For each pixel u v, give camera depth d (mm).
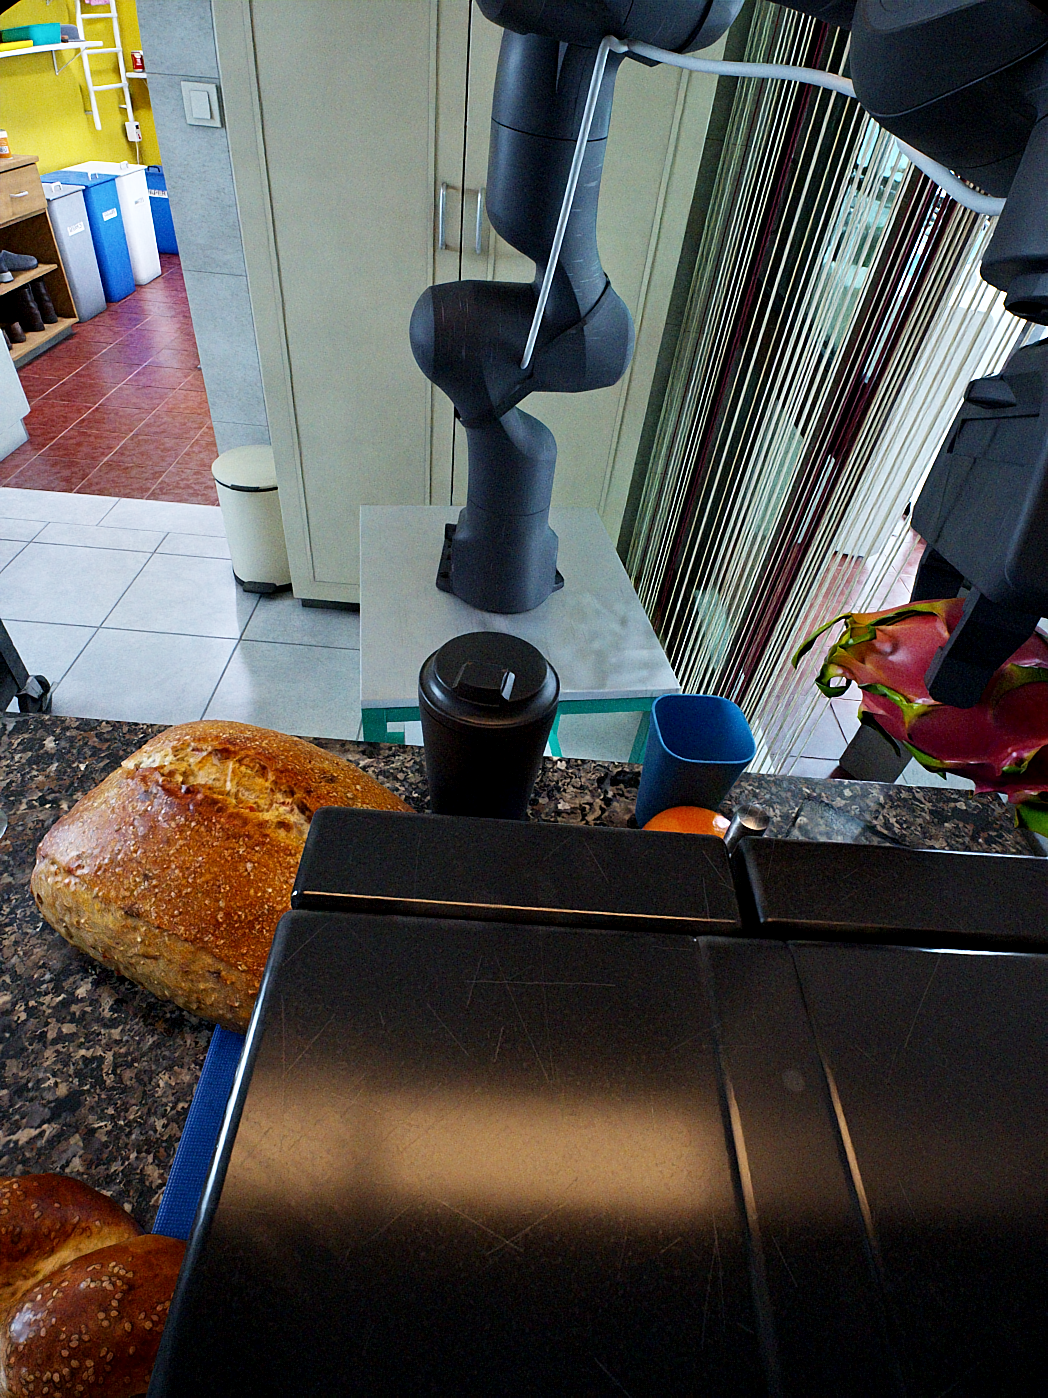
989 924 177
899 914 176
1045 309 250
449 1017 145
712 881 178
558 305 726
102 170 3893
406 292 1478
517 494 868
